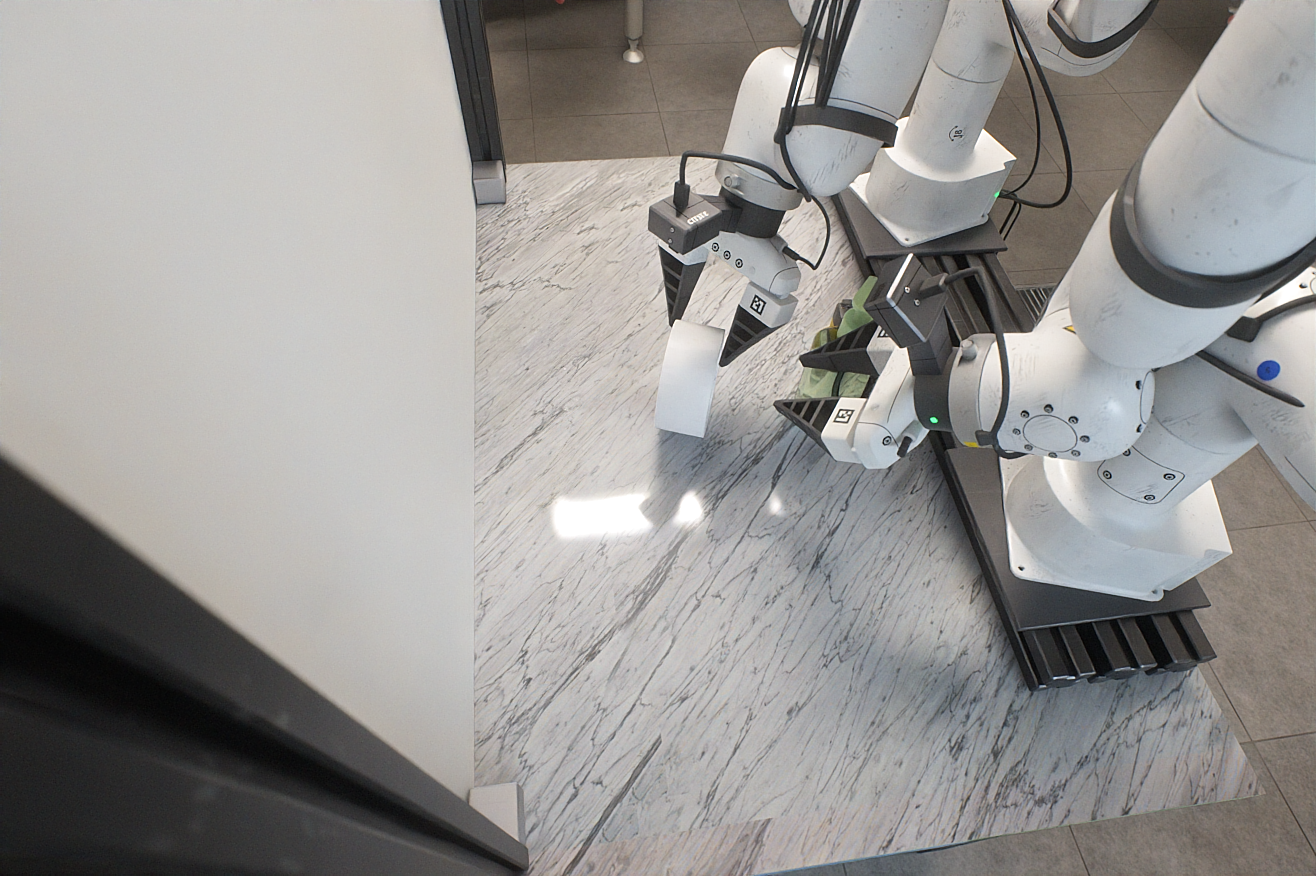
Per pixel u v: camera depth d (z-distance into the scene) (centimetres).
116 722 10.9
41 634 9.0
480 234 88.2
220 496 20.6
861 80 47.3
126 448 16.5
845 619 63.5
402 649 38.5
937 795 56.0
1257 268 31.3
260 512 23.1
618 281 84.7
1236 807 122.6
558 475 70.2
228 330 22.0
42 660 9.5
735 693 59.7
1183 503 57.1
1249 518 153.8
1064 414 42.3
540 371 77.0
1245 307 33.7
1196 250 31.5
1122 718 59.8
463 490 62.8
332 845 16.4
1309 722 130.9
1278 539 151.3
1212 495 57.6
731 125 56.7
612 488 69.7
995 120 230.7
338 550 30.0
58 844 8.4
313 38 32.5
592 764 56.2
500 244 87.4
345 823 17.4
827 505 69.6
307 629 26.0
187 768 11.1
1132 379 40.9
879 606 64.3
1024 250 197.2
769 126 52.8
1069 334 43.8
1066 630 59.5
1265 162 27.8
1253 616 141.6
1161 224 32.0
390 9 49.6
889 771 56.9
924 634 63.1
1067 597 60.5
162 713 12.0
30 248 14.1
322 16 34.1
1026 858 117.0
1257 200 28.9
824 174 51.6
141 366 17.4
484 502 68.3
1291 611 142.5
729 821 54.5
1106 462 54.0
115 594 9.8
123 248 17.1
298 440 26.8
